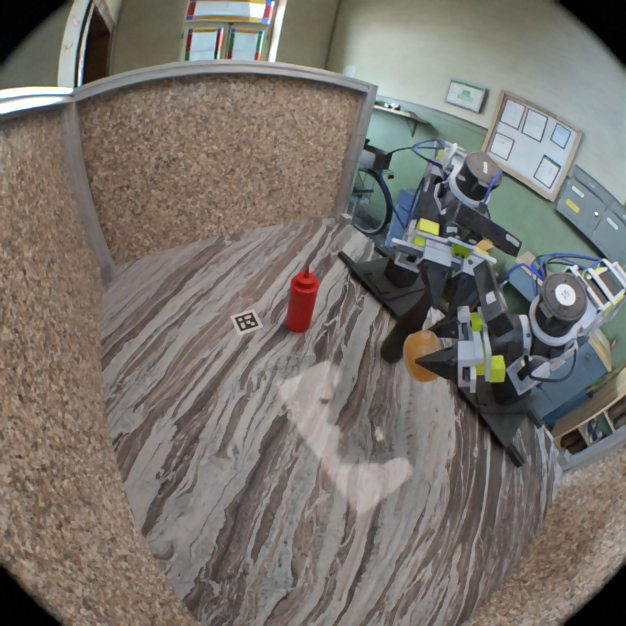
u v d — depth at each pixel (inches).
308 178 32.84
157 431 15.09
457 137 54.69
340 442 17.17
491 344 10.47
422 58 45.91
